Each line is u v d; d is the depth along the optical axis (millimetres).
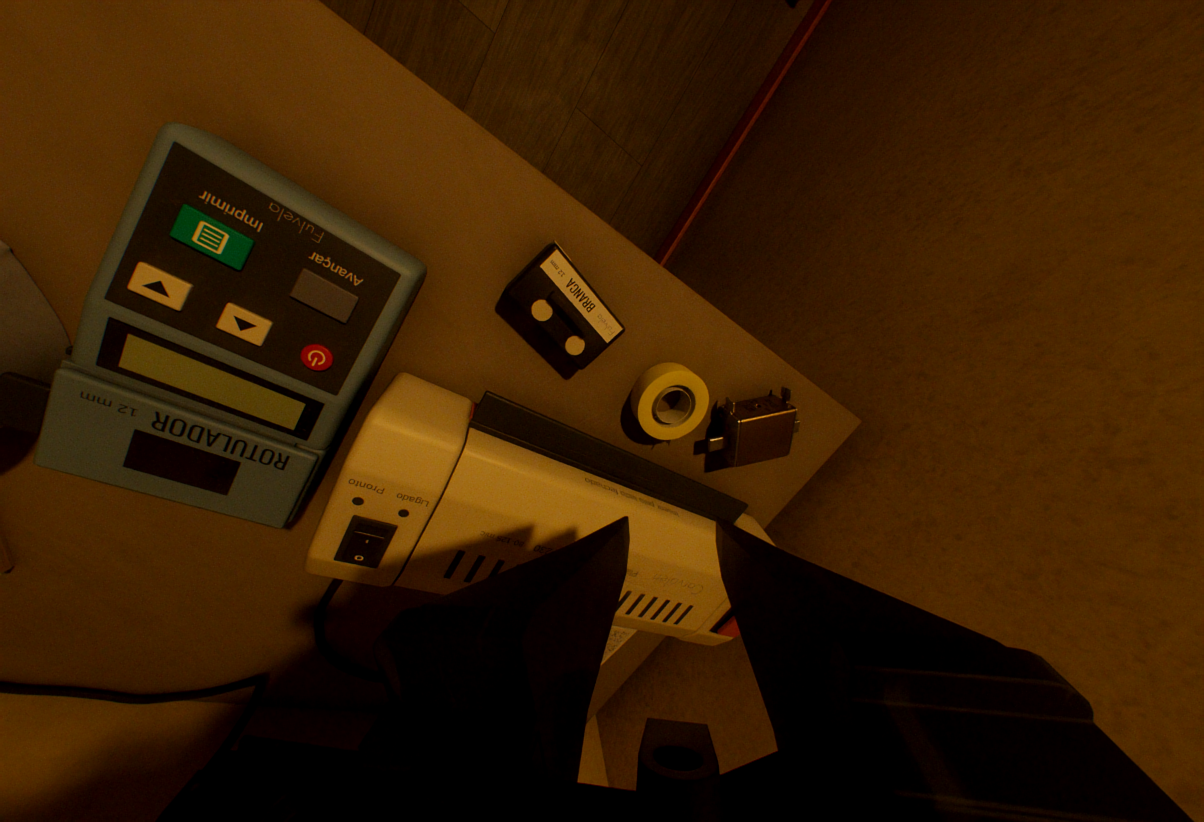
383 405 187
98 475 173
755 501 362
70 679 275
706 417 302
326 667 329
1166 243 247
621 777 427
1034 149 337
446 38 717
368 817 61
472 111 774
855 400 380
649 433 272
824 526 354
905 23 555
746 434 281
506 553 226
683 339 265
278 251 163
